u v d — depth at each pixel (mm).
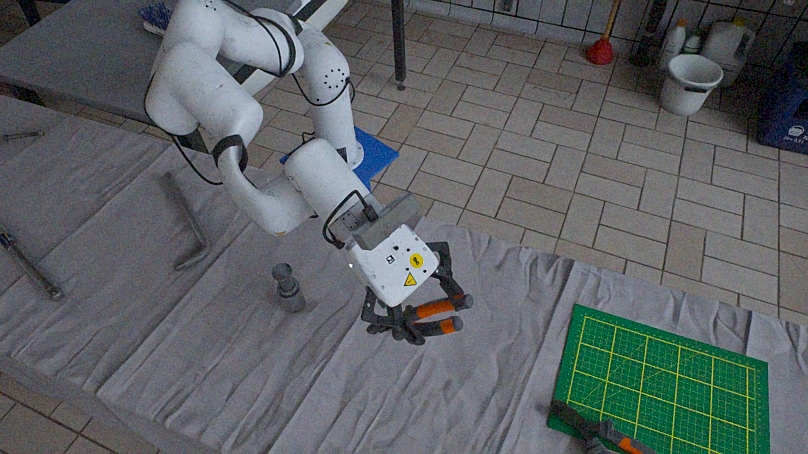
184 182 1069
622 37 2630
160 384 803
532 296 890
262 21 1009
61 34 1369
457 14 2888
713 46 2336
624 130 2287
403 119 2354
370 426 760
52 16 1425
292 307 860
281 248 961
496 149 2224
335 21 2873
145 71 1262
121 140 1147
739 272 1822
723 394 778
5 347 843
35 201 1043
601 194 2057
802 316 1714
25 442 1505
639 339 835
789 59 2128
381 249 686
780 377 795
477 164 2173
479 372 808
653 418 758
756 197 2034
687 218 1975
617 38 2644
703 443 736
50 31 1379
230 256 952
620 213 1995
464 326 857
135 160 1111
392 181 2118
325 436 752
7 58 1305
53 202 1041
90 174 1088
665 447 733
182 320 873
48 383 929
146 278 926
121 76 1251
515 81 2512
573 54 2641
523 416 765
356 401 783
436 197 2061
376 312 876
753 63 2472
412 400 783
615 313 867
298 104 2431
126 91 1214
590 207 2016
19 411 1561
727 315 858
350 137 1239
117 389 797
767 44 2387
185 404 782
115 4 1459
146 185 1065
